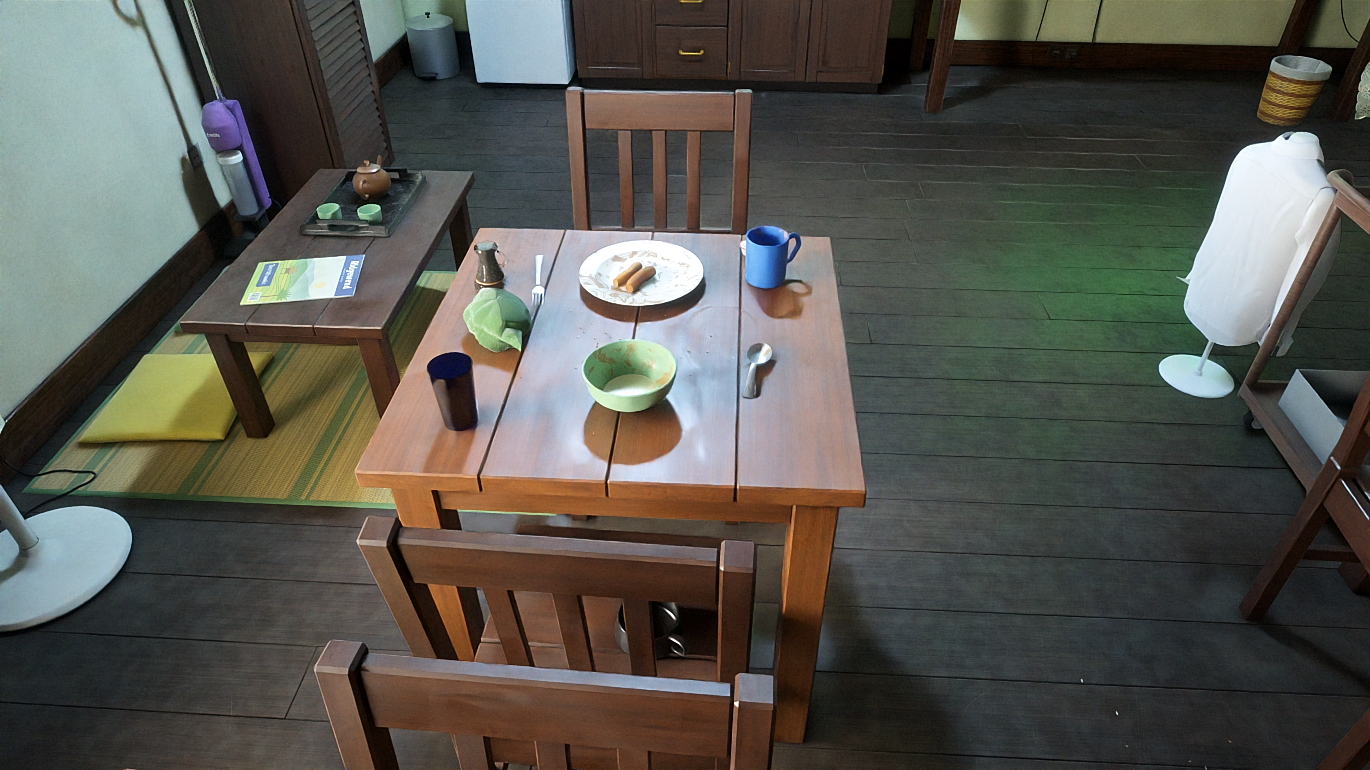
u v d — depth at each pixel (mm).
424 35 4583
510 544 912
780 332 1554
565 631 1032
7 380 2298
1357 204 1897
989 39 4838
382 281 2305
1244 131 4173
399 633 1927
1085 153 3966
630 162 2044
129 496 2254
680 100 1961
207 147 3139
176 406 2467
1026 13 4743
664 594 943
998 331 2847
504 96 4538
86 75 2540
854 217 3475
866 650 1892
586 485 1265
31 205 2357
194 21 2776
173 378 2566
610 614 1425
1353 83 4146
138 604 1987
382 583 966
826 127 4206
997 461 2361
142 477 2309
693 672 1339
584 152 2025
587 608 1434
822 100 4489
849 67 4442
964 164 3870
